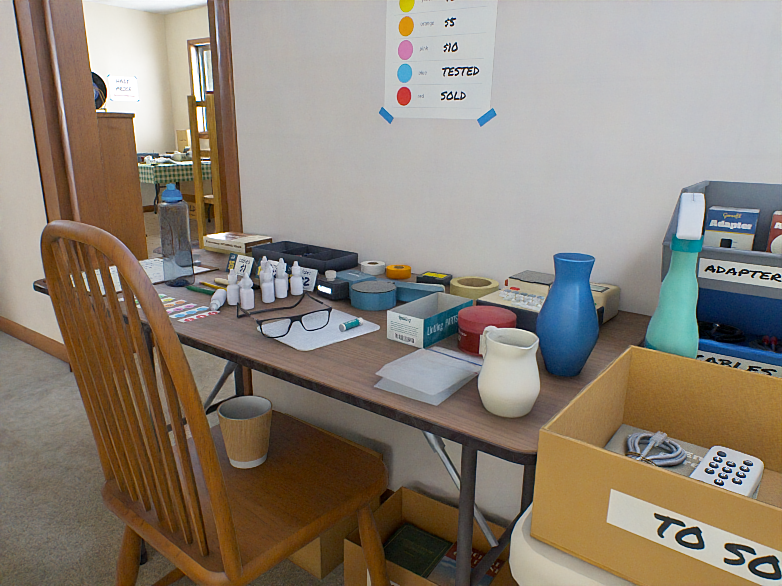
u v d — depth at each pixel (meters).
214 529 0.933
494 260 1.298
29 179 2.572
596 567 0.468
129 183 2.686
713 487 0.399
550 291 0.820
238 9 1.594
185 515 0.879
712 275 0.789
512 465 1.390
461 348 0.923
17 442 2.047
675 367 0.634
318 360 0.880
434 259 1.392
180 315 1.081
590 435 0.585
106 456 1.045
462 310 0.941
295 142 1.577
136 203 2.731
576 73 1.107
